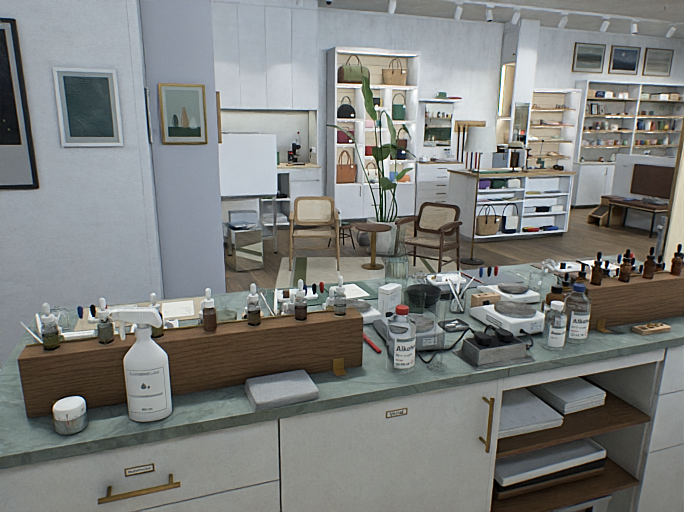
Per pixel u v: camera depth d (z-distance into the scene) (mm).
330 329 1314
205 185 3636
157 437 1091
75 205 2804
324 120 7899
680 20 8150
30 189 2713
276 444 1228
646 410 1701
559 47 8980
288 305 1359
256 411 1156
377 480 1359
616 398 1796
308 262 5722
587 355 1467
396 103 8207
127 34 2689
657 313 1714
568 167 9289
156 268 3030
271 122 7638
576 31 9004
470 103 8665
